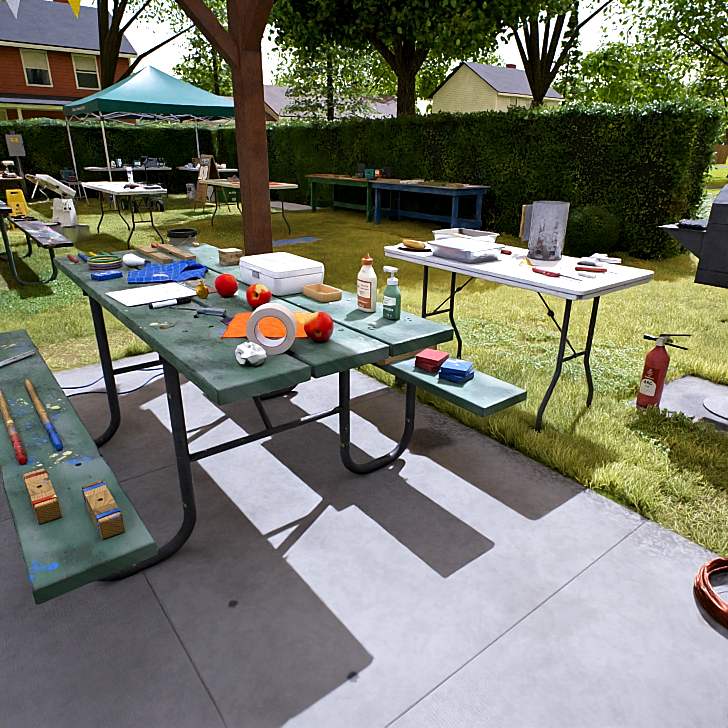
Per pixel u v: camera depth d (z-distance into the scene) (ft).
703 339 12.327
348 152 34.364
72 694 4.318
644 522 6.394
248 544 5.964
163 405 9.133
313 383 10.042
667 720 4.167
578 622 5.023
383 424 8.580
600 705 4.274
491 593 5.340
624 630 4.944
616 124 21.112
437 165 28.844
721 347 11.629
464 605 5.197
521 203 25.287
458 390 6.260
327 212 34.899
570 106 22.413
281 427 6.153
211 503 6.642
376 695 4.335
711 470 7.483
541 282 7.333
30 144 40.335
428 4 26.352
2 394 5.898
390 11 30.050
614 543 6.036
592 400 9.315
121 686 4.386
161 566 5.640
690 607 5.201
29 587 5.356
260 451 7.785
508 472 7.341
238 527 6.229
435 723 4.128
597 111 21.413
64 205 23.963
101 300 6.099
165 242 24.048
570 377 10.241
